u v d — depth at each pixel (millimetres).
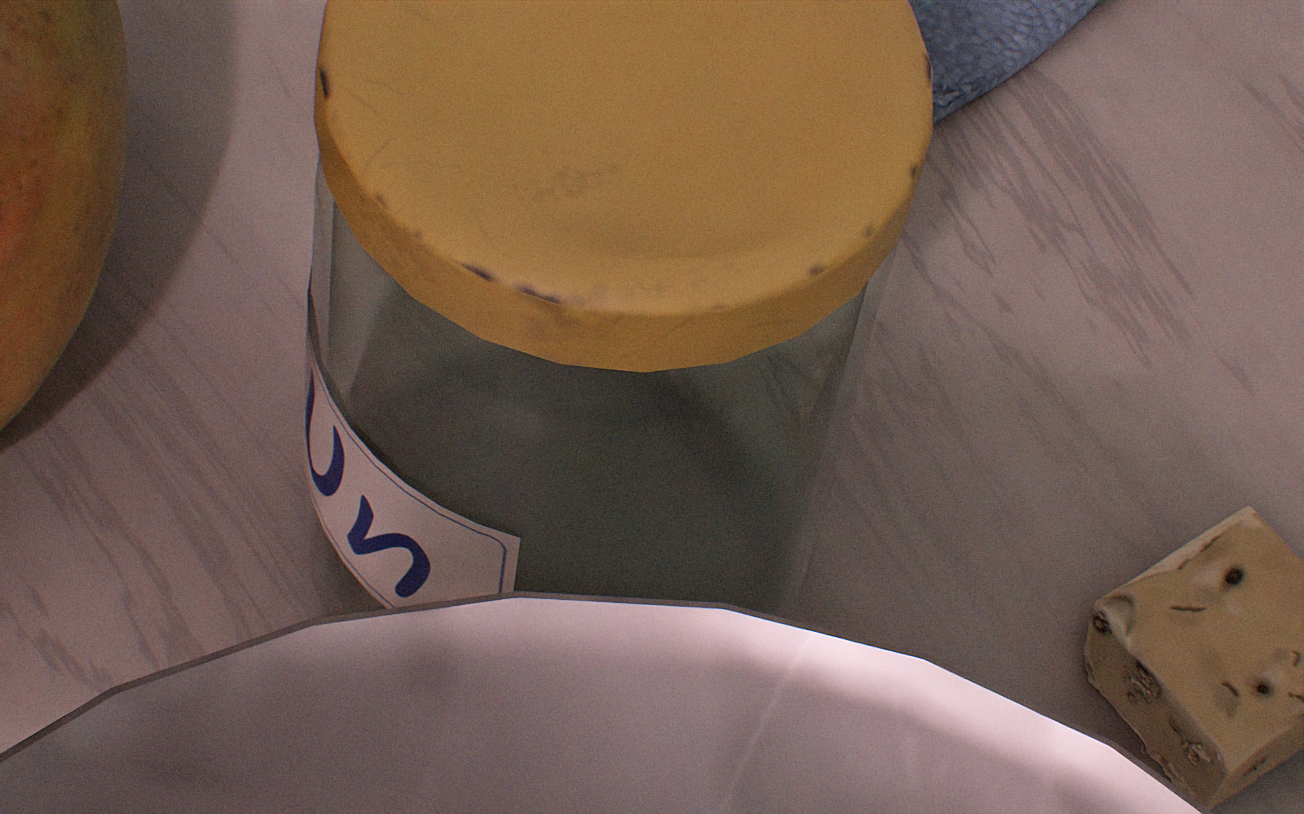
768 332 463
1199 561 572
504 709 283
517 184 460
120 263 606
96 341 596
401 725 281
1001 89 655
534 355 460
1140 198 644
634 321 451
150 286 604
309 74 637
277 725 277
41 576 567
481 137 464
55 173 514
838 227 460
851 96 476
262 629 566
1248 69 666
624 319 451
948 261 629
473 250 451
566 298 450
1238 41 671
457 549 508
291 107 632
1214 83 663
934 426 607
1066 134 651
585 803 288
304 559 575
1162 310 628
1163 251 637
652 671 283
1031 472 603
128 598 566
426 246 453
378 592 534
